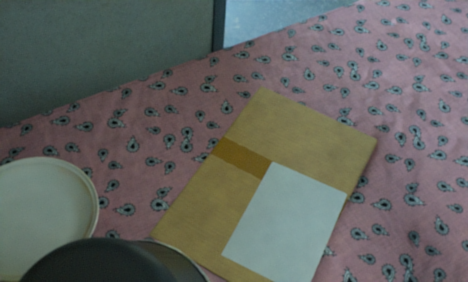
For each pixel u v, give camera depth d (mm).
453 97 1064
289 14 2520
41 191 868
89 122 973
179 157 936
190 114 998
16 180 863
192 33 1783
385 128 1004
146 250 584
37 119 970
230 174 915
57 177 871
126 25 1604
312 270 815
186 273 628
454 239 866
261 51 1115
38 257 798
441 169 952
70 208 852
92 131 960
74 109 990
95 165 915
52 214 843
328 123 999
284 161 939
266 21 2479
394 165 951
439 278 822
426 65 1117
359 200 902
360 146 969
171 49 1791
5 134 945
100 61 1664
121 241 587
